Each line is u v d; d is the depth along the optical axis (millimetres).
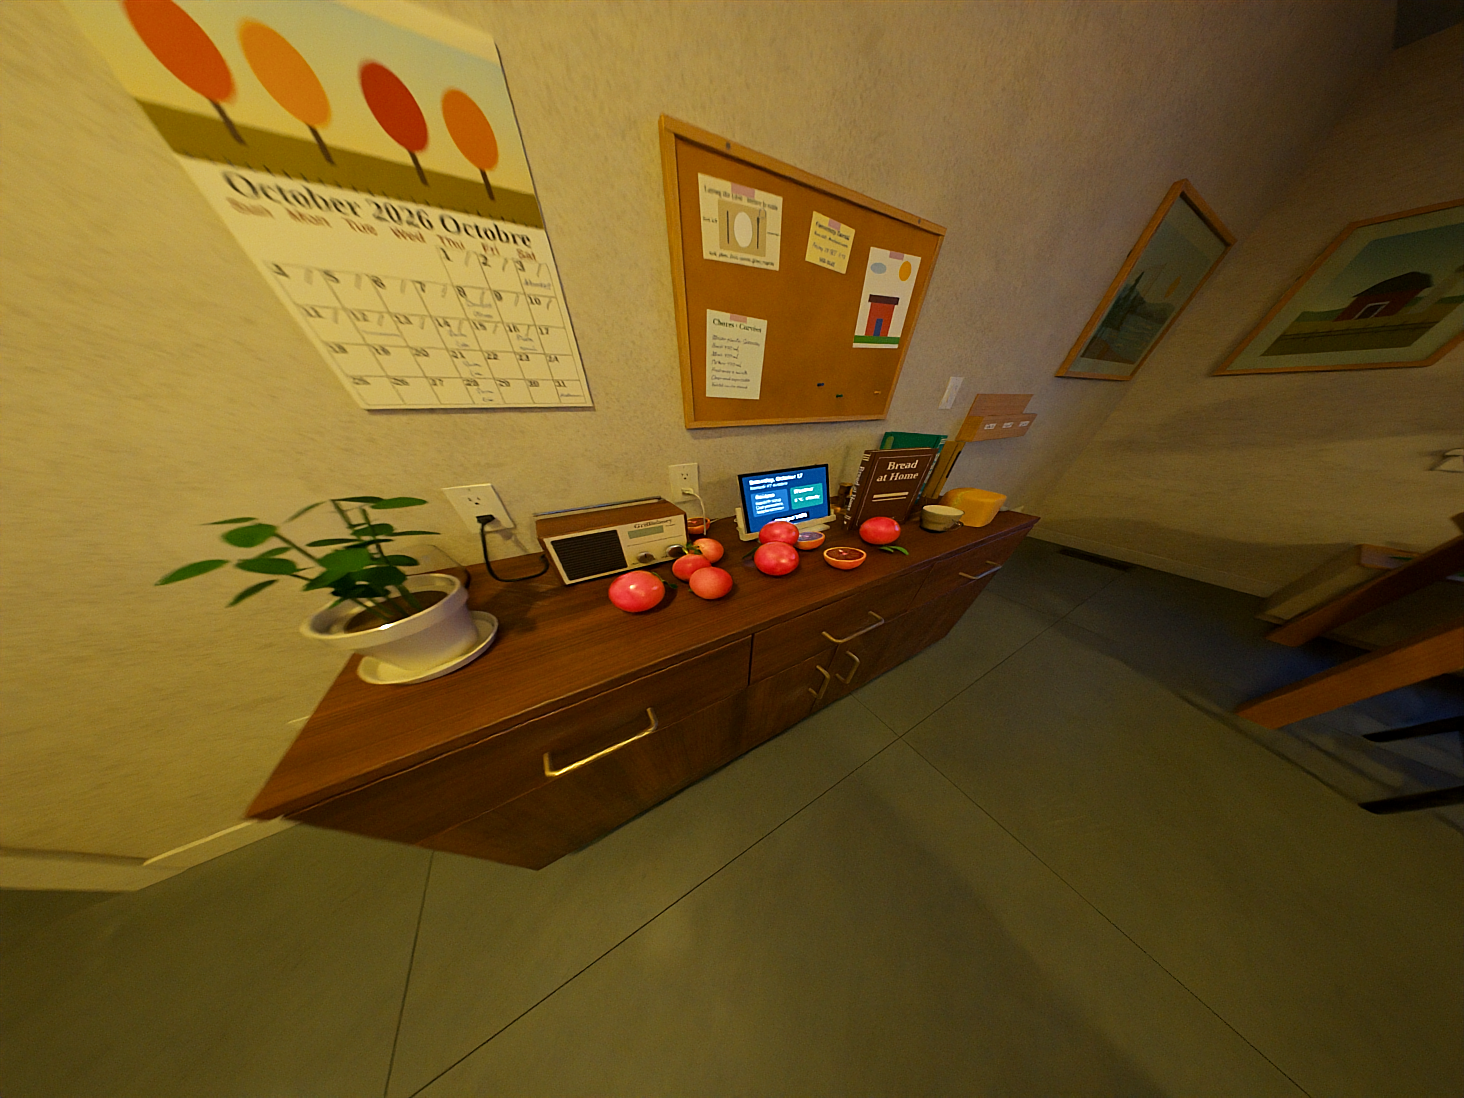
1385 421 1220
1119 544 1935
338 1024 509
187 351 333
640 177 412
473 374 442
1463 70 969
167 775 565
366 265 350
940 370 902
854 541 678
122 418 338
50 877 557
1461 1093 451
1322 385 1293
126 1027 508
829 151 490
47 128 249
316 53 276
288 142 293
